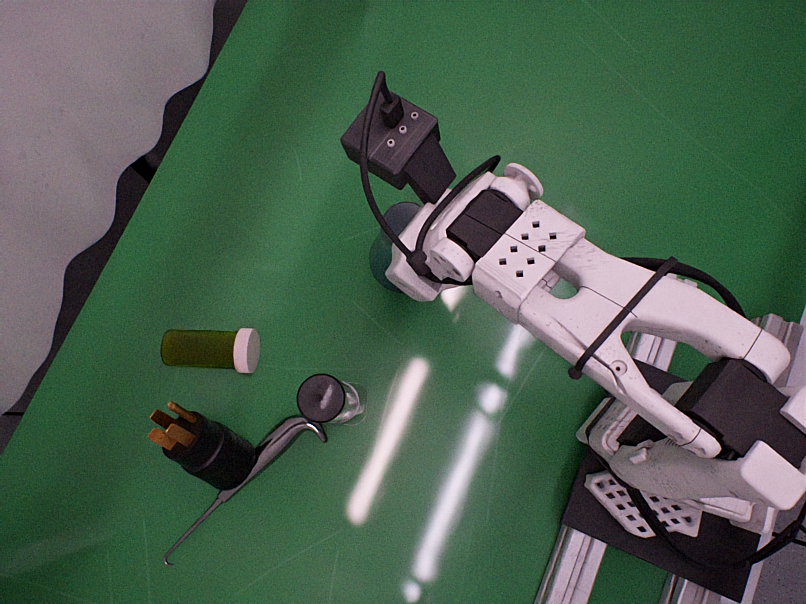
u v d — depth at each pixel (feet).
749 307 1.782
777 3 1.968
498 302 0.949
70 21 1.358
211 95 1.899
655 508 1.511
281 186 1.845
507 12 1.958
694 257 1.810
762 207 1.840
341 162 1.860
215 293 1.782
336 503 1.674
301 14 1.953
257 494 1.677
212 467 1.515
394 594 1.631
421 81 1.912
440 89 1.907
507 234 0.936
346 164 1.859
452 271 0.988
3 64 1.291
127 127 1.714
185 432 1.457
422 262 1.069
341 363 1.745
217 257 1.802
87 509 1.668
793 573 3.885
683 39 1.943
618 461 1.167
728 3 1.967
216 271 1.794
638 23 1.953
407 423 1.715
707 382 0.850
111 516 1.665
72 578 1.635
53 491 1.676
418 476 1.688
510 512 1.672
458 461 1.696
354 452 1.699
